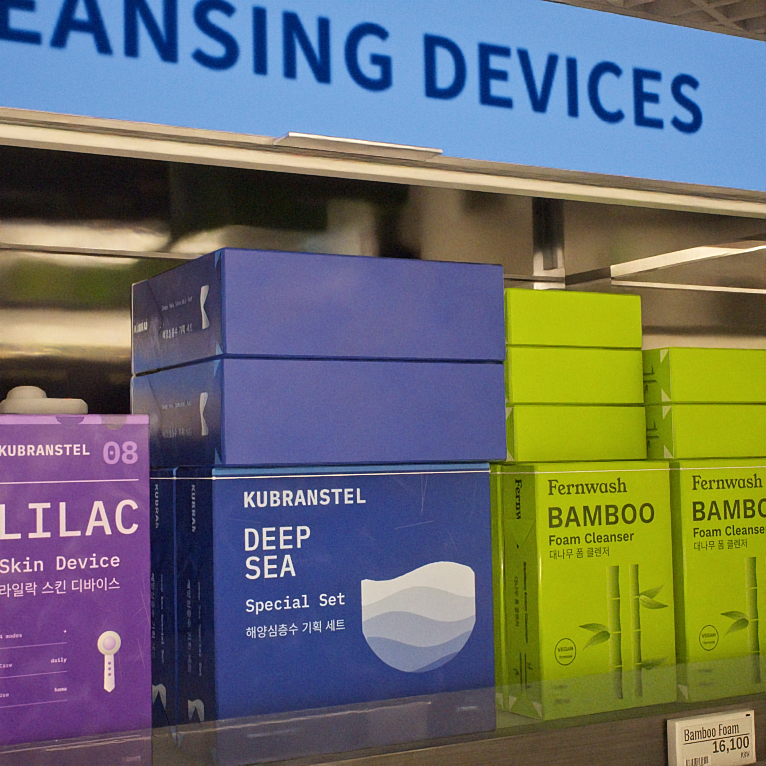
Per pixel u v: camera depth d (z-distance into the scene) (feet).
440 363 2.673
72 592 2.329
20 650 2.277
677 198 2.986
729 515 3.112
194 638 2.561
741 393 3.173
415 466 2.705
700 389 3.113
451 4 2.691
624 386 3.116
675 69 2.976
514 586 2.941
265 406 2.488
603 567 2.950
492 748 2.691
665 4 6.760
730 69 3.059
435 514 2.721
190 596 2.582
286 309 2.518
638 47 2.927
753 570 3.137
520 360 2.979
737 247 12.873
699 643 3.043
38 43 2.270
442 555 2.722
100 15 2.327
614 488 2.980
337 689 2.586
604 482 2.967
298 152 2.529
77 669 2.325
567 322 3.054
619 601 2.966
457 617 2.730
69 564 2.330
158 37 2.377
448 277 2.694
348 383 2.573
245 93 2.454
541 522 2.875
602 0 6.660
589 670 2.913
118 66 2.337
